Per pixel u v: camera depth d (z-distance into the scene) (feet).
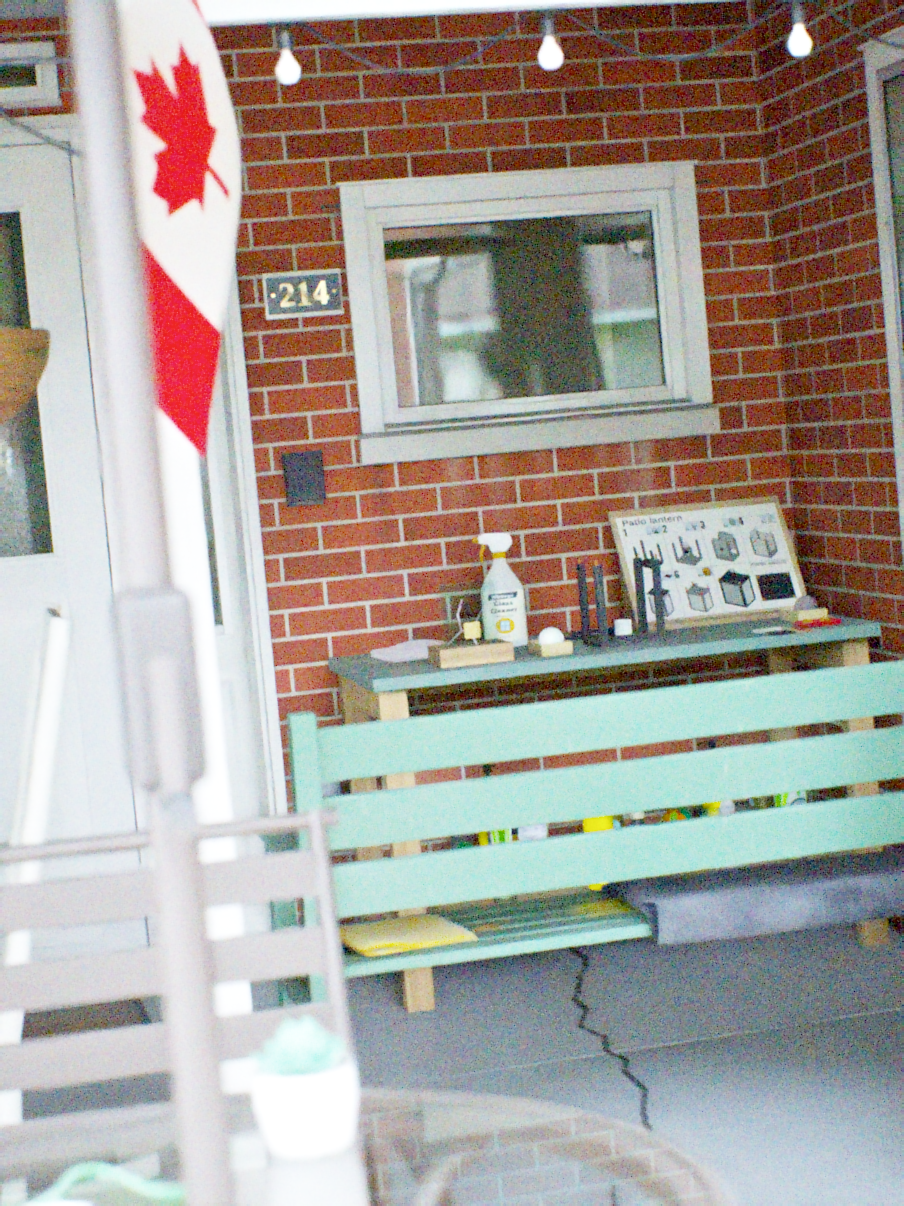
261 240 18.078
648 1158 5.745
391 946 12.117
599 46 18.582
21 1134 6.349
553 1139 6.084
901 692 12.060
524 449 18.514
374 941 12.162
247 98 17.992
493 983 17.380
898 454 16.714
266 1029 7.700
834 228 17.635
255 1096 6.002
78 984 7.621
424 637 18.539
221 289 8.961
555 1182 12.672
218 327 8.921
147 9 8.480
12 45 17.627
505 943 12.144
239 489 18.150
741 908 12.162
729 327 18.952
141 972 7.658
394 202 18.217
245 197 18.032
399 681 16.436
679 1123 13.531
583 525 18.775
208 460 18.573
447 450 18.378
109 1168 5.913
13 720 17.776
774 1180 12.375
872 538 17.542
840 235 17.533
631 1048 15.242
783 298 18.859
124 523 5.172
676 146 18.769
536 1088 14.516
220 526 18.622
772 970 17.002
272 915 12.844
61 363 17.695
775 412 19.079
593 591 18.824
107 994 7.641
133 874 7.684
